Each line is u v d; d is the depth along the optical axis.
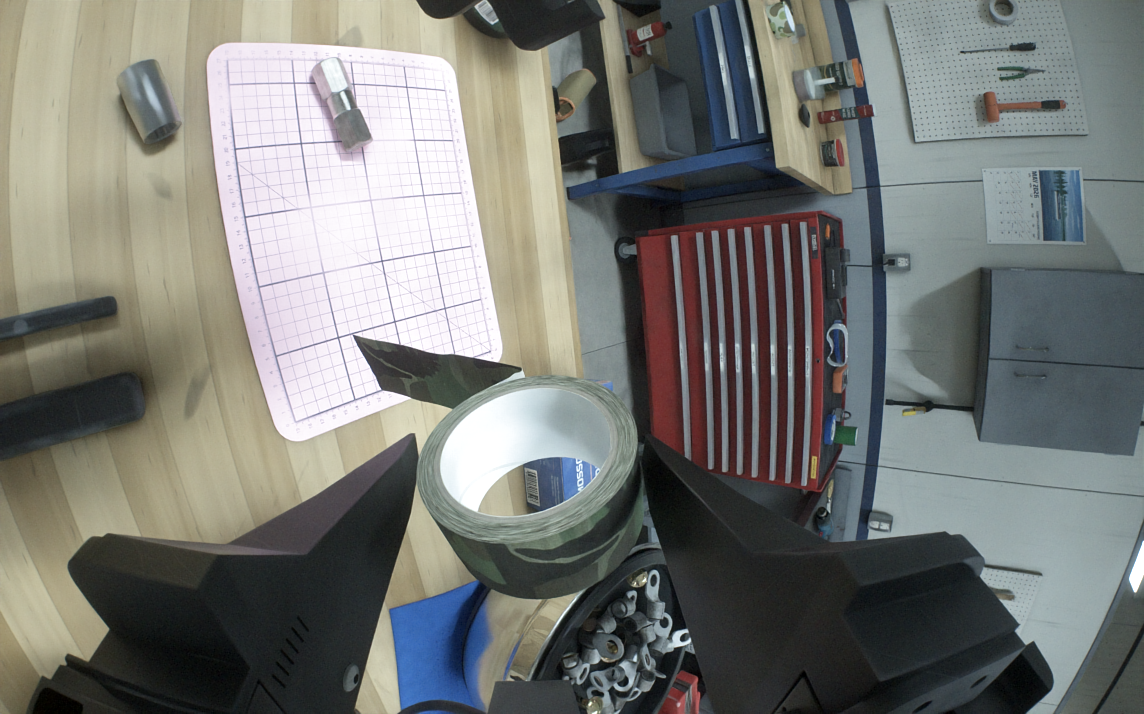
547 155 0.472
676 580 0.103
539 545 0.099
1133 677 1.674
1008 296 1.128
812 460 1.569
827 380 1.563
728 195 1.973
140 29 0.180
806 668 0.055
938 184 1.408
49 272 0.170
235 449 0.270
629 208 2.108
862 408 1.837
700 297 1.740
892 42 1.342
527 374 0.473
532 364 0.478
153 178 0.212
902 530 1.784
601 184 1.667
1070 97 0.926
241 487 0.273
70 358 0.185
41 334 0.170
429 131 0.361
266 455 0.287
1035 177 1.131
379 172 0.333
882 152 1.524
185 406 0.244
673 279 1.801
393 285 0.353
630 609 0.377
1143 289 0.783
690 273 1.745
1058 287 0.999
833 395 1.682
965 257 1.407
